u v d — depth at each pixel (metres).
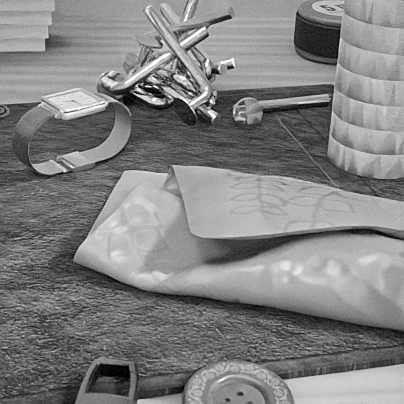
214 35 0.804
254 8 0.970
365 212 0.446
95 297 0.440
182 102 0.610
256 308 0.437
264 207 0.449
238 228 0.431
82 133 0.604
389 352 0.411
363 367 0.405
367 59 0.533
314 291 0.419
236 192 0.465
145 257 0.451
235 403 0.376
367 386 0.396
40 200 0.522
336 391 0.393
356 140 0.556
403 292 0.410
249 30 0.820
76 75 0.706
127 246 0.451
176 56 0.625
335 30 0.734
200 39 0.634
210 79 0.647
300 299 0.421
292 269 0.424
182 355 0.404
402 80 0.533
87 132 0.605
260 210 0.446
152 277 0.442
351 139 0.558
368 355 0.409
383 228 0.435
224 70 0.648
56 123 0.616
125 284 0.451
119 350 0.405
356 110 0.549
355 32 0.533
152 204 0.461
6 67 0.715
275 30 0.823
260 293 0.425
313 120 0.638
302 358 0.405
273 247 0.443
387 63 0.529
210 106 0.630
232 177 0.488
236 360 0.402
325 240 0.436
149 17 0.625
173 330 0.419
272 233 0.429
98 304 0.435
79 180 0.545
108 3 0.949
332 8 0.758
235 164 0.572
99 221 0.492
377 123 0.546
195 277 0.434
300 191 0.470
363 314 0.416
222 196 0.461
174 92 0.633
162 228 0.458
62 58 0.738
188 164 0.569
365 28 0.527
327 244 0.432
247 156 0.583
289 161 0.579
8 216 0.504
